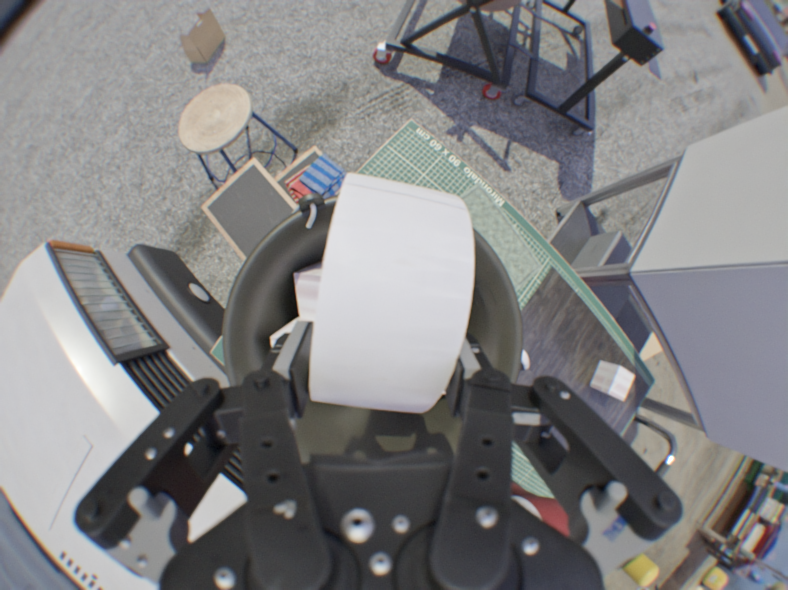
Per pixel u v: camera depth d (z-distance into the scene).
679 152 1.555
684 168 0.569
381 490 0.053
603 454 0.056
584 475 0.059
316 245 0.337
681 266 0.426
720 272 0.335
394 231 0.096
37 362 0.314
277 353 0.105
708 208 0.417
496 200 0.551
